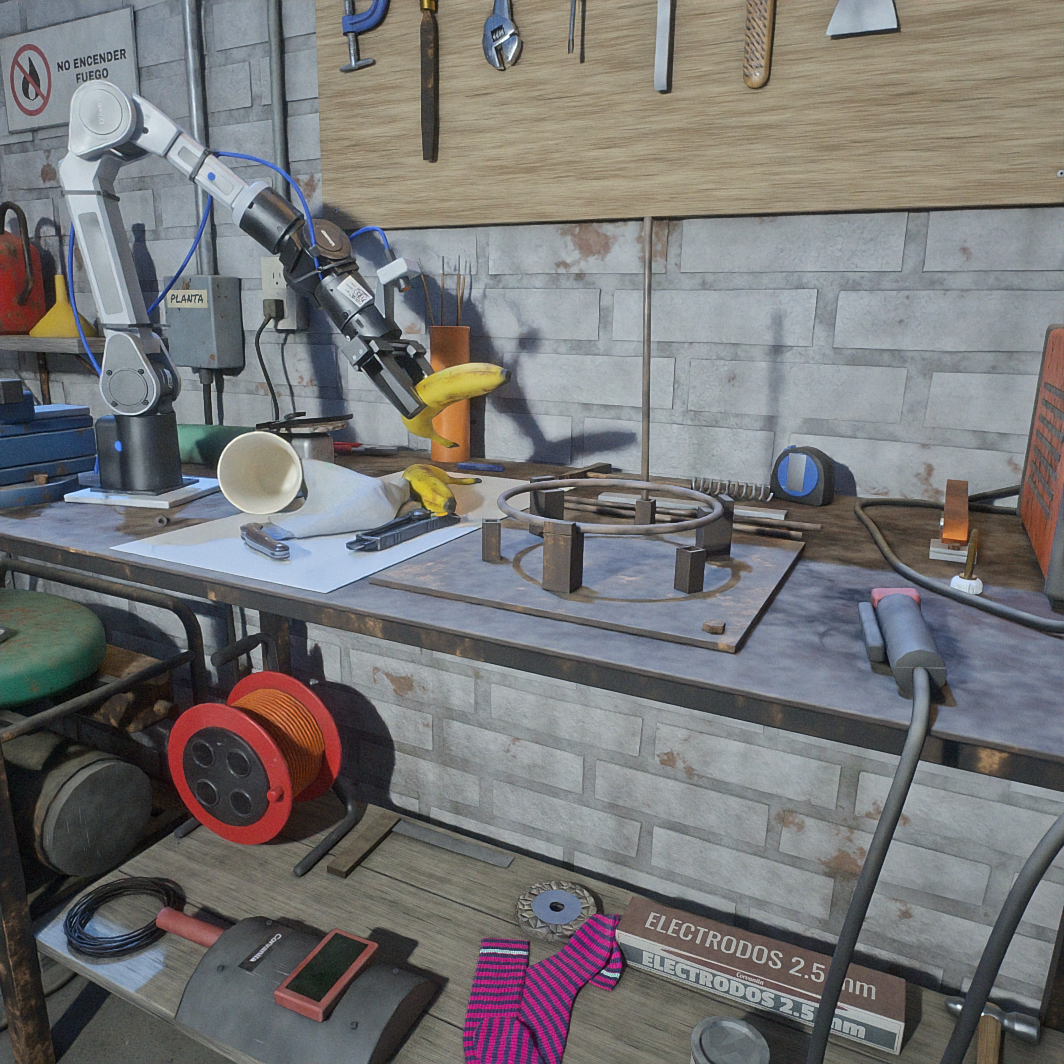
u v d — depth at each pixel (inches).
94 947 42.65
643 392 30.92
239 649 51.58
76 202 34.63
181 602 60.58
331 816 55.85
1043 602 25.66
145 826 59.43
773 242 41.32
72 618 58.03
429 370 38.26
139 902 47.19
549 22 43.19
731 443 44.52
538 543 30.55
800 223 40.56
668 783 50.79
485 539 28.12
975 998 16.08
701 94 40.58
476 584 25.69
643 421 31.18
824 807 46.71
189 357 57.69
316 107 52.00
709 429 44.92
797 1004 39.60
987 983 15.92
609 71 42.35
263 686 53.84
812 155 38.93
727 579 26.64
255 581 26.39
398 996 38.03
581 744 53.25
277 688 53.41
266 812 49.16
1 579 70.75
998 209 36.70
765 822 48.44
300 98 52.20
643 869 53.20
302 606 27.60
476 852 52.12
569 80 43.39
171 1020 39.72
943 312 38.56
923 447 40.26
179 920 42.77
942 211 37.70
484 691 55.90
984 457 39.12
